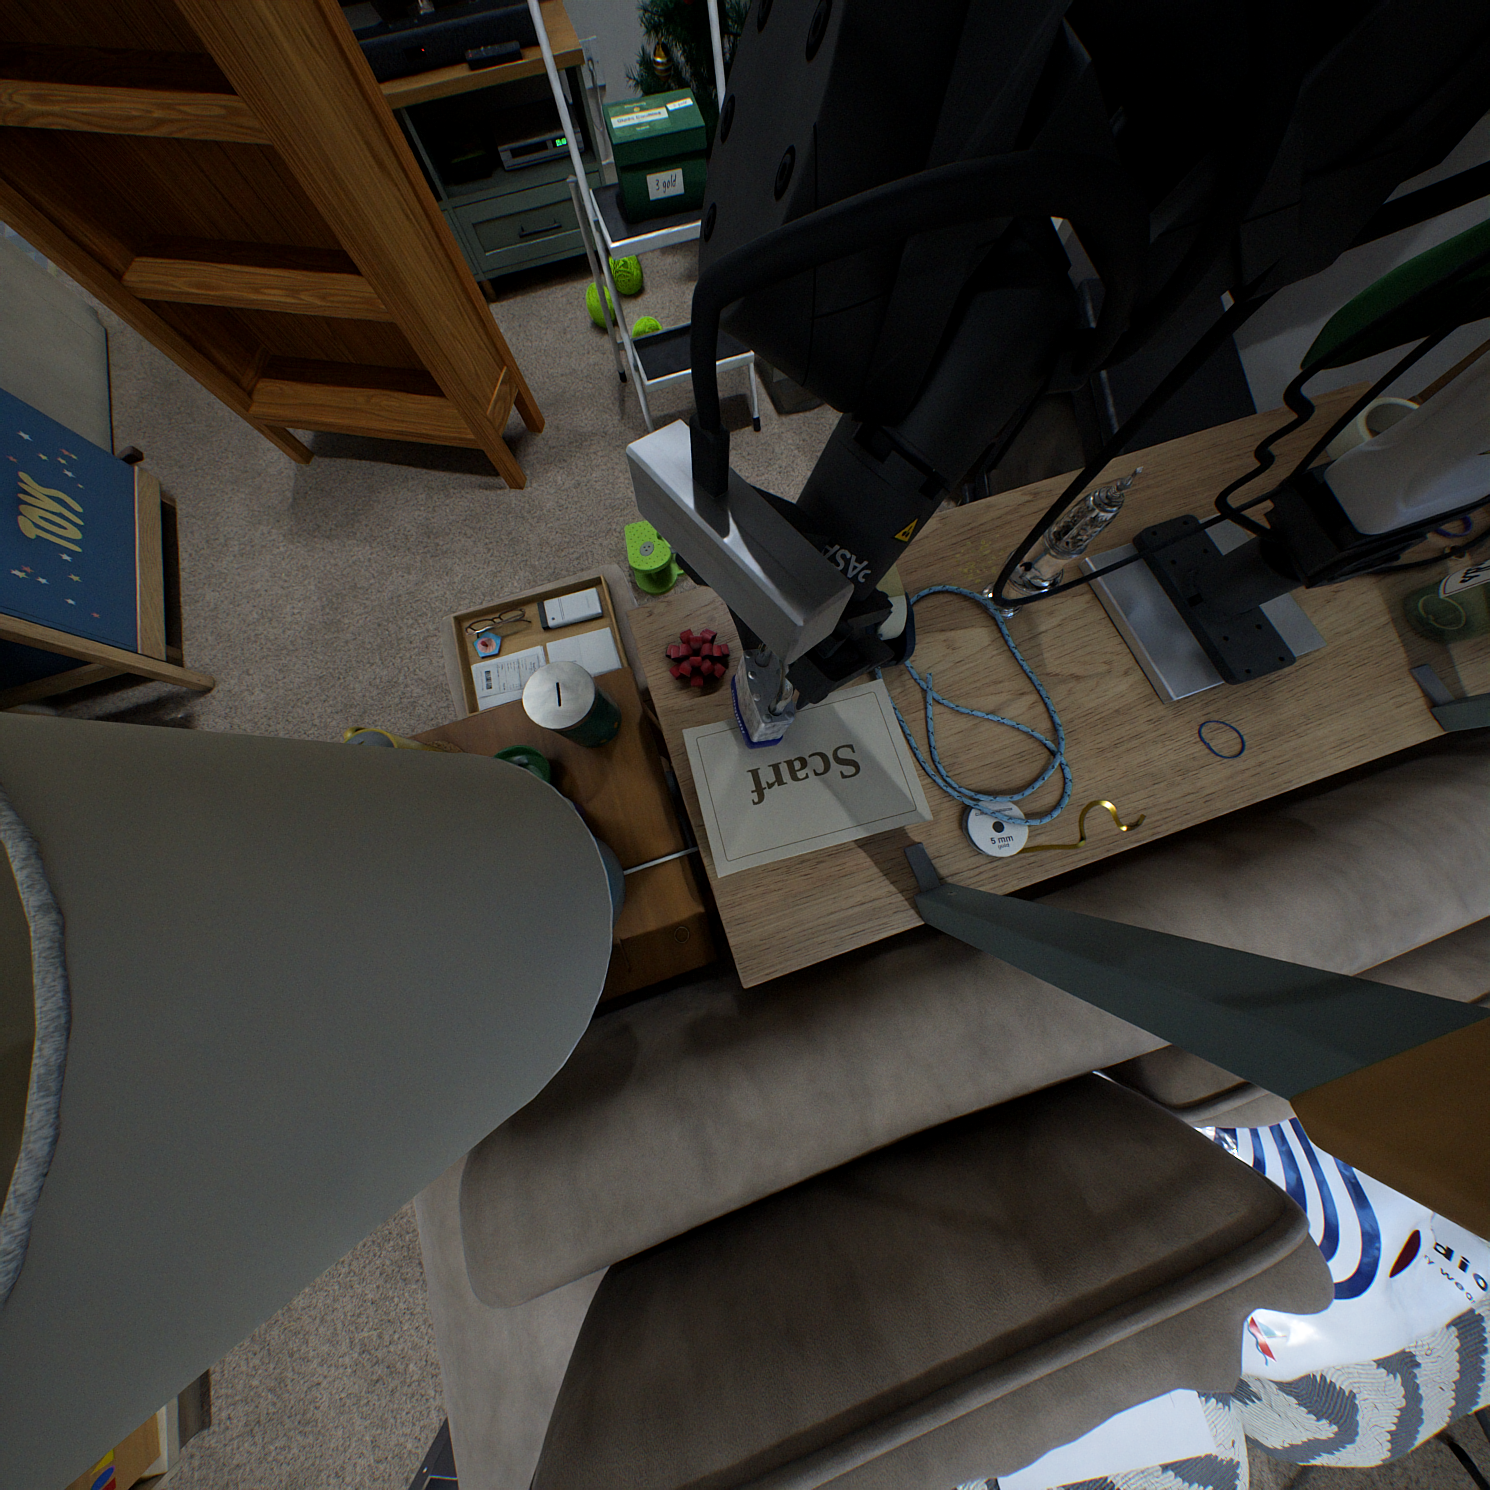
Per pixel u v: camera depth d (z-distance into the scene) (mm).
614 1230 279
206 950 87
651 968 475
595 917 232
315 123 716
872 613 189
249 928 95
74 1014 70
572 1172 286
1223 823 408
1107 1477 488
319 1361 892
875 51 67
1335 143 76
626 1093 313
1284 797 420
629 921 487
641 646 421
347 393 1253
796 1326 239
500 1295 271
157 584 1256
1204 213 81
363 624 1279
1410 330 549
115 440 1459
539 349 1509
